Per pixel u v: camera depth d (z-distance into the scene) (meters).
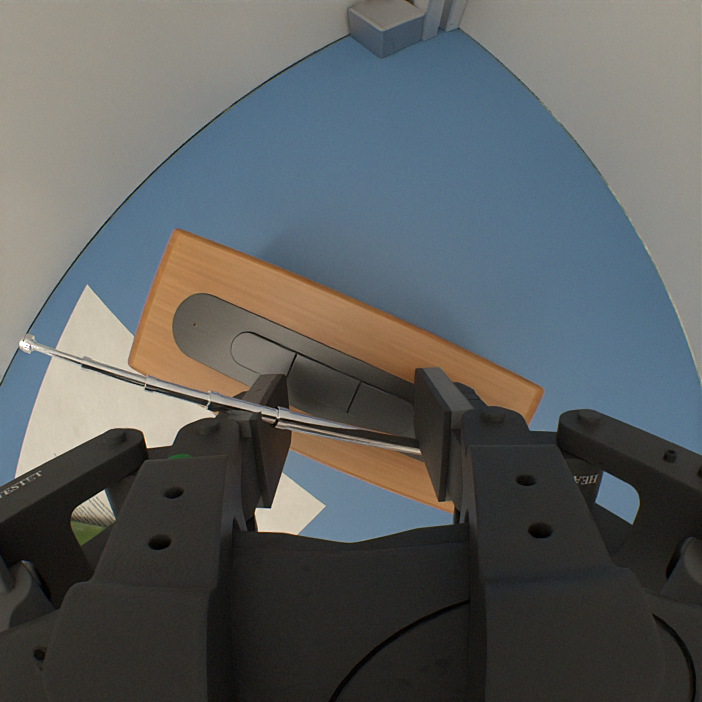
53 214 0.171
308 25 0.174
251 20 0.144
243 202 0.222
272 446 0.087
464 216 0.218
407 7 0.167
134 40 0.106
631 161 0.169
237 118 0.216
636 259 0.214
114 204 0.218
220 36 0.143
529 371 0.226
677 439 0.225
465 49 0.202
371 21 0.170
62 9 0.052
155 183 0.223
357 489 0.238
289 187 0.220
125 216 0.226
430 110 0.211
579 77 0.151
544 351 0.224
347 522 0.241
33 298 0.216
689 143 0.109
